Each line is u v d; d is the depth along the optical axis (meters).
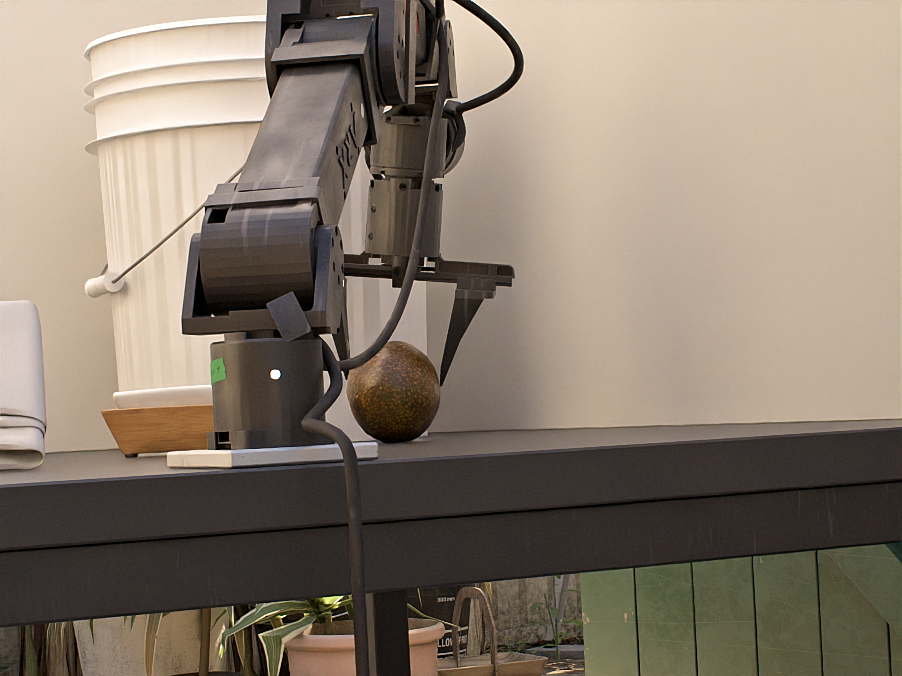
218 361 1.243
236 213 1.270
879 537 1.402
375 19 1.487
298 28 1.518
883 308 1.663
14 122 2.181
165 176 1.926
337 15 1.522
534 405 2.096
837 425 1.555
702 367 1.863
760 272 1.791
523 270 2.105
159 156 1.928
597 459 1.295
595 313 2.001
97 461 1.617
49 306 2.189
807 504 1.377
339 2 1.524
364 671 1.184
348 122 1.398
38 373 1.473
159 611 1.177
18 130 2.182
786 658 2.787
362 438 1.936
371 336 1.944
